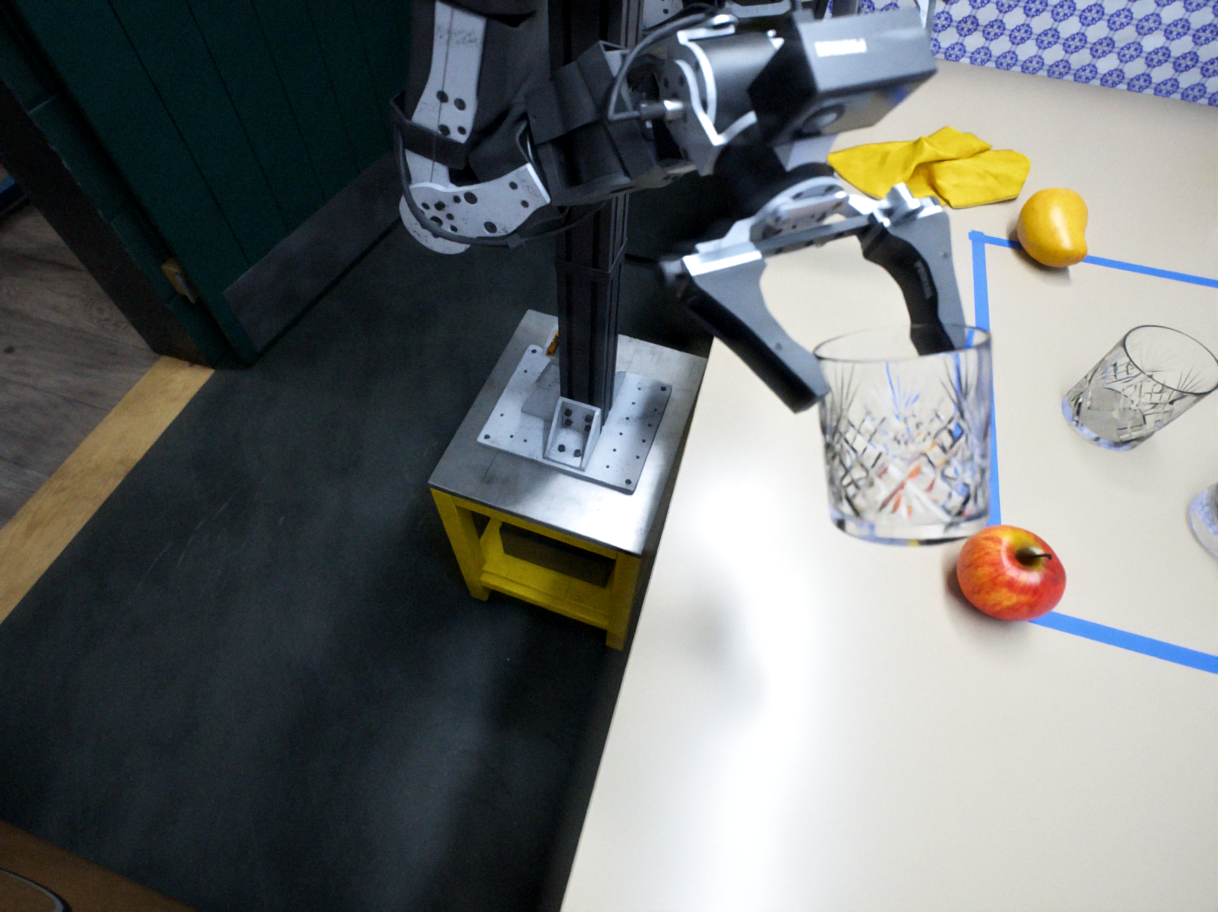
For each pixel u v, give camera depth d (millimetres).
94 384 1580
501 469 919
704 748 457
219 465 1458
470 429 956
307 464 1465
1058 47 979
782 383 331
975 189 816
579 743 1152
